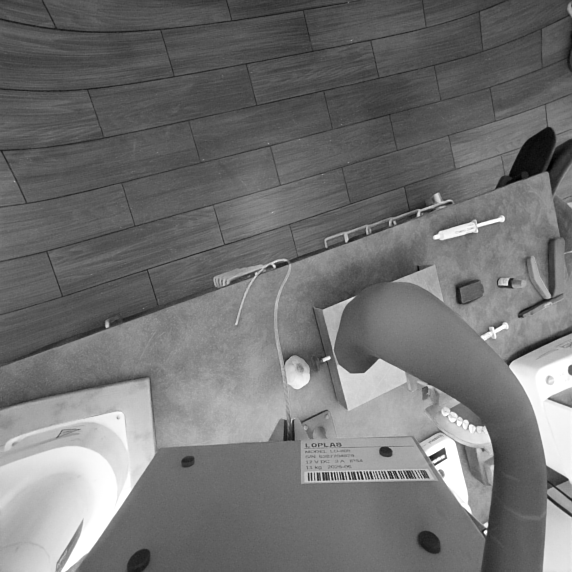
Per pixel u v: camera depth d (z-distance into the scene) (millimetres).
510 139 1846
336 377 598
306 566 105
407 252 672
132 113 1327
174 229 1377
